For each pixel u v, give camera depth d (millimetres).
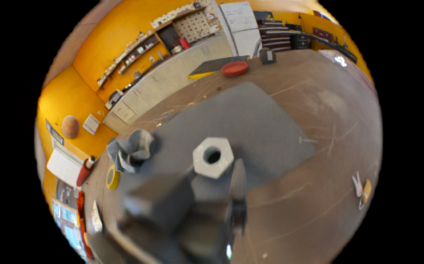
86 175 565
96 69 1152
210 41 1249
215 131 240
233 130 223
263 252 85
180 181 58
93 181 468
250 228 119
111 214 231
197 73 1123
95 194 364
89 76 1141
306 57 275
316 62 234
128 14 577
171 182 56
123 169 269
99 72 1257
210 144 182
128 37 1041
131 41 1147
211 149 187
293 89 219
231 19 933
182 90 444
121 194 256
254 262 78
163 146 284
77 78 848
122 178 294
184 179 61
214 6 731
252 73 322
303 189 115
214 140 183
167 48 1450
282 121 186
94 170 552
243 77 326
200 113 294
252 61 378
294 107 193
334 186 81
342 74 137
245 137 203
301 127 166
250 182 157
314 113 163
